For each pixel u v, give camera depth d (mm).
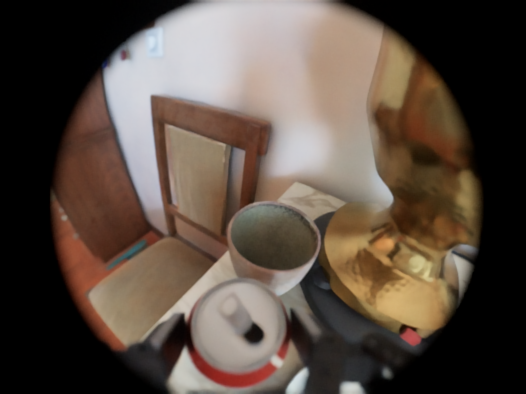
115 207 996
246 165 434
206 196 547
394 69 102
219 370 85
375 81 131
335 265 198
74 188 761
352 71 283
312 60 304
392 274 178
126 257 1057
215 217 575
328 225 246
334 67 293
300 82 335
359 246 204
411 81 90
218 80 421
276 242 229
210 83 436
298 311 110
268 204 201
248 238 217
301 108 360
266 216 211
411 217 151
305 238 195
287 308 213
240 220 190
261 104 399
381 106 119
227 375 85
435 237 151
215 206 551
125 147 879
